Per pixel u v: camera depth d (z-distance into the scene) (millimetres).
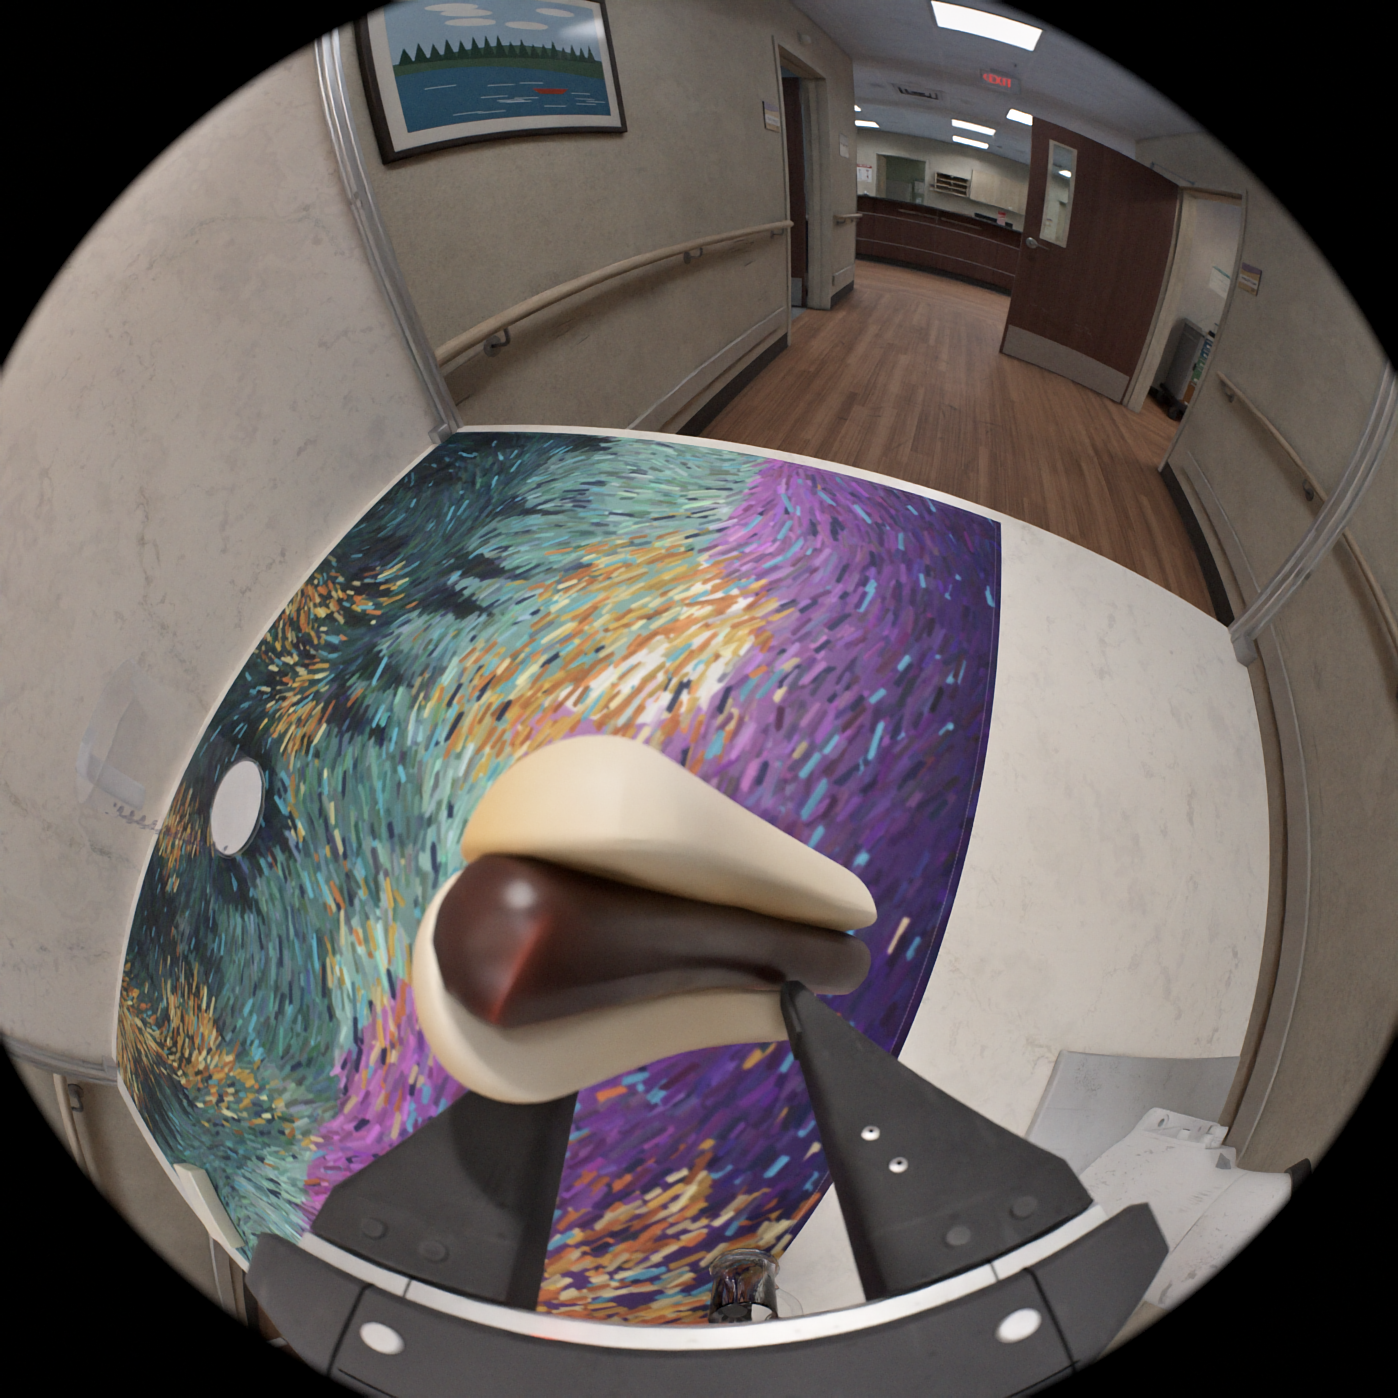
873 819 321
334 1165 187
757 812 333
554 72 300
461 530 526
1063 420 1901
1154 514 1495
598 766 57
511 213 589
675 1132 227
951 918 281
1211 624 370
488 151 417
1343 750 404
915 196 5474
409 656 435
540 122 423
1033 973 250
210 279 169
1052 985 242
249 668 467
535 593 455
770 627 408
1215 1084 133
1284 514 684
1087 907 264
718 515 486
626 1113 235
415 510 569
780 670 387
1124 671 355
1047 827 300
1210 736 307
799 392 1992
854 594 419
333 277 335
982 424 1823
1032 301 1903
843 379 2066
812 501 488
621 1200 199
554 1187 53
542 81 311
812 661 388
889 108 2034
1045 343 2121
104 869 257
